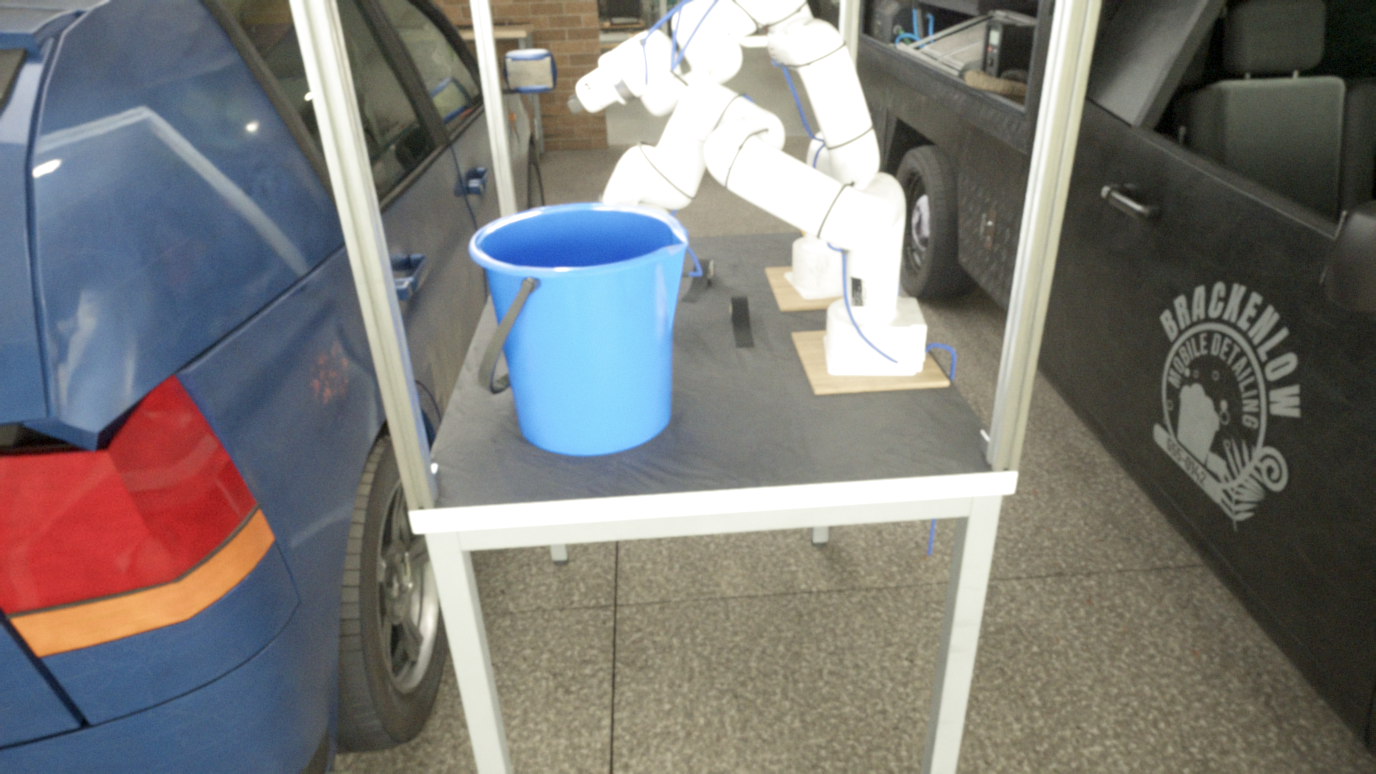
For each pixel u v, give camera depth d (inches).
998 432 40.98
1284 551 61.06
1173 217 73.52
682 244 41.58
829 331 51.38
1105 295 83.47
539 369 42.03
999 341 132.17
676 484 41.70
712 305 61.26
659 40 51.32
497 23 236.19
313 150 61.03
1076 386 93.03
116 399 37.77
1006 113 103.62
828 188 43.70
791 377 51.19
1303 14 85.90
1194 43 76.83
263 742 46.86
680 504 41.30
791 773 66.04
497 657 77.50
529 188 146.59
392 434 38.36
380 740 60.92
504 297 41.01
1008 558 87.43
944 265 134.36
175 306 43.19
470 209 97.33
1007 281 107.10
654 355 43.30
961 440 44.47
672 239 43.47
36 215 37.27
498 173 69.90
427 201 81.51
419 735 70.19
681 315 59.84
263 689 45.89
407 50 89.79
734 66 52.72
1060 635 77.88
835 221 43.99
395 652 70.92
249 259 50.05
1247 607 67.86
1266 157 87.77
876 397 48.74
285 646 46.94
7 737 39.89
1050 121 33.97
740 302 57.71
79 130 41.01
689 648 77.79
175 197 45.76
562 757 67.92
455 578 42.92
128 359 39.33
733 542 90.98
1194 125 86.49
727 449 44.36
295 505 49.03
